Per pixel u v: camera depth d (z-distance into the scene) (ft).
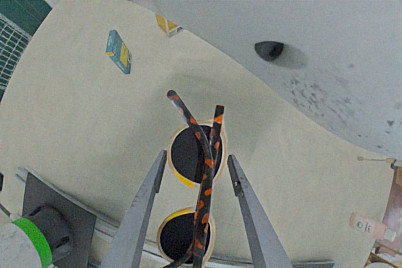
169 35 1.161
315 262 1.094
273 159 1.180
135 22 1.180
